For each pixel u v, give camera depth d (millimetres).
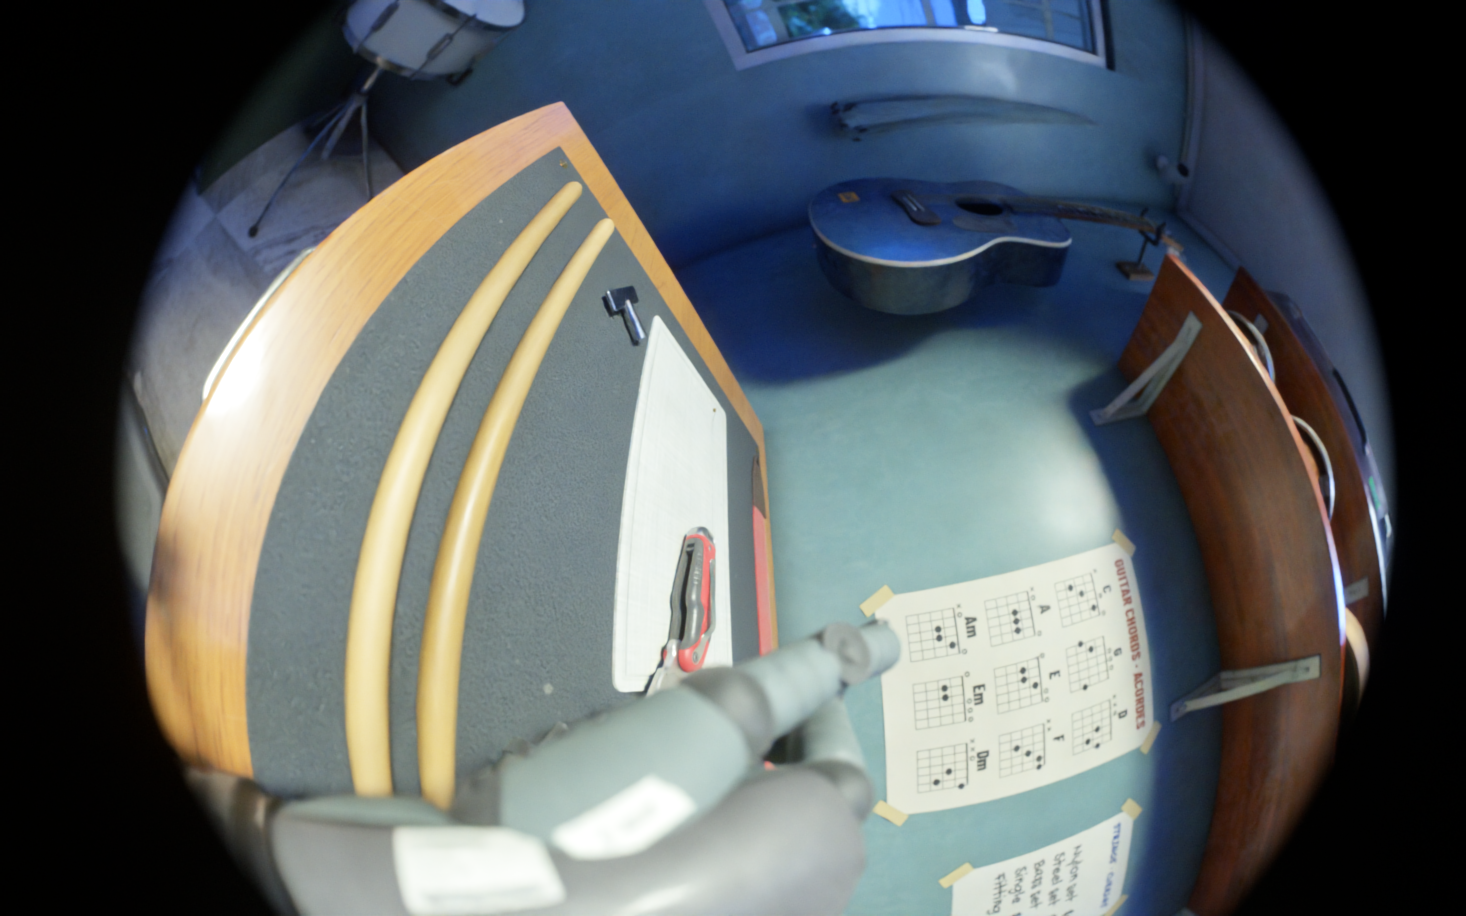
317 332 53
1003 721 331
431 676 72
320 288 51
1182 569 287
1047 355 508
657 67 471
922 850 285
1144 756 209
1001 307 582
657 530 240
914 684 395
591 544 179
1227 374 184
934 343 598
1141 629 292
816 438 597
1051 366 497
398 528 74
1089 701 291
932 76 463
